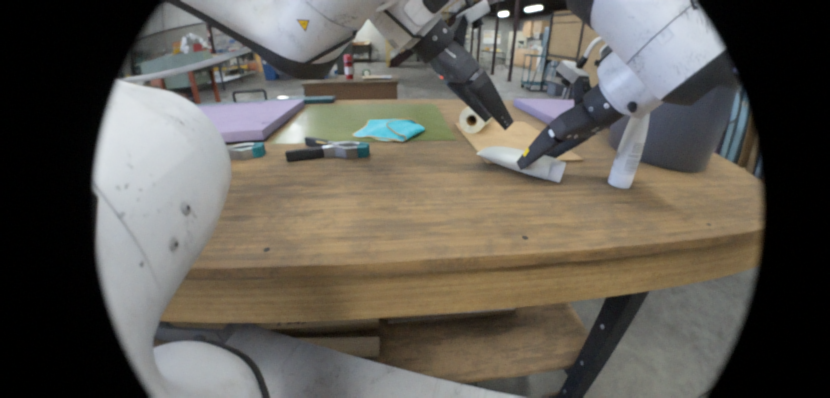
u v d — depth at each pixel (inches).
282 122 30.79
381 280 13.65
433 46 14.64
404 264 12.69
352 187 18.48
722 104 18.79
